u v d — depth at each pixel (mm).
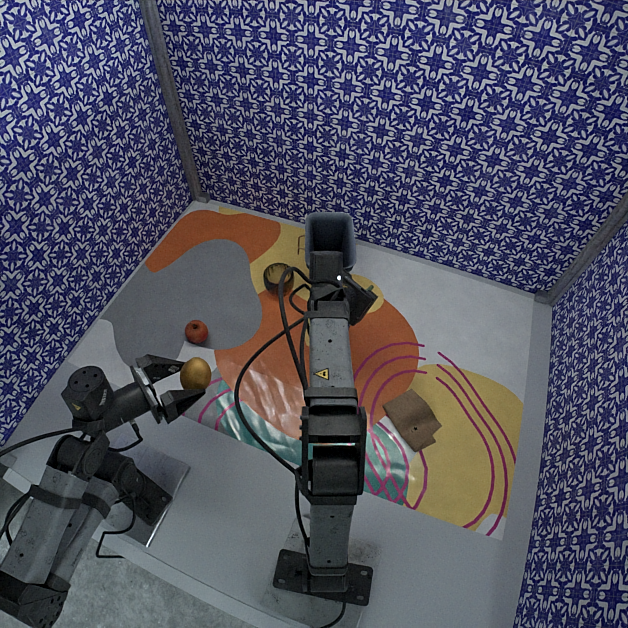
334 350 545
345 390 477
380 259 1152
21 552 478
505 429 871
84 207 871
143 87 898
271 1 709
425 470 824
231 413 896
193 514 776
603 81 594
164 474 805
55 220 804
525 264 1017
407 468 827
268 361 970
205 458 840
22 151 666
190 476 818
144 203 1074
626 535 475
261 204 1235
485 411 896
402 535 754
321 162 1014
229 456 843
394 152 907
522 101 691
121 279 1093
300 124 940
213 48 842
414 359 972
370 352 983
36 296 822
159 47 854
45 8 579
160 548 737
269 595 682
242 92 919
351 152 953
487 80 688
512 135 756
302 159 1029
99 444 588
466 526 759
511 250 1000
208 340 1002
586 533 568
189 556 731
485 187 884
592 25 531
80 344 995
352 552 725
